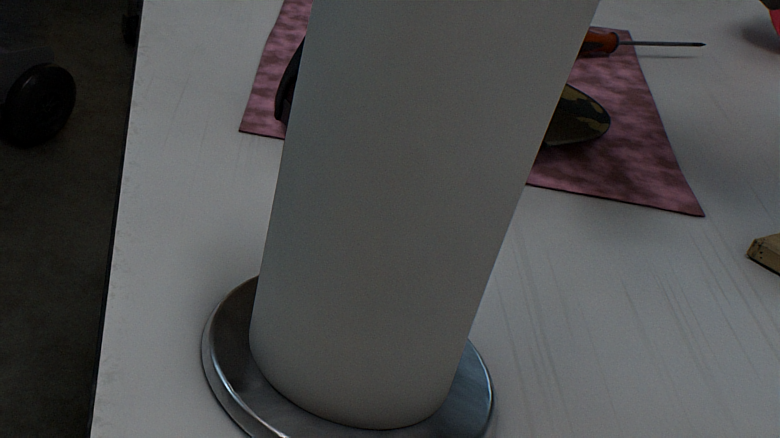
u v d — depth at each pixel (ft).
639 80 2.570
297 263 1.365
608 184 2.135
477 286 1.336
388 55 1.125
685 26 2.892
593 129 2.255
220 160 2.143
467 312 1.363
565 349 1.692
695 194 2.135
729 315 1.803
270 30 2.757
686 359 1.697
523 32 1.076
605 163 2.209
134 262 1.814
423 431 1.458
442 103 1.128
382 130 1.174
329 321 1.362
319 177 1.272
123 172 2.078
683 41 2.803
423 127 1.150
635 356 1.692
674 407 1.601
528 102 1.143
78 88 7.366
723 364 1.694
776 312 1.821
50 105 6.489
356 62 1.159
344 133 1.212
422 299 1.302
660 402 1.607
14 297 5.263
